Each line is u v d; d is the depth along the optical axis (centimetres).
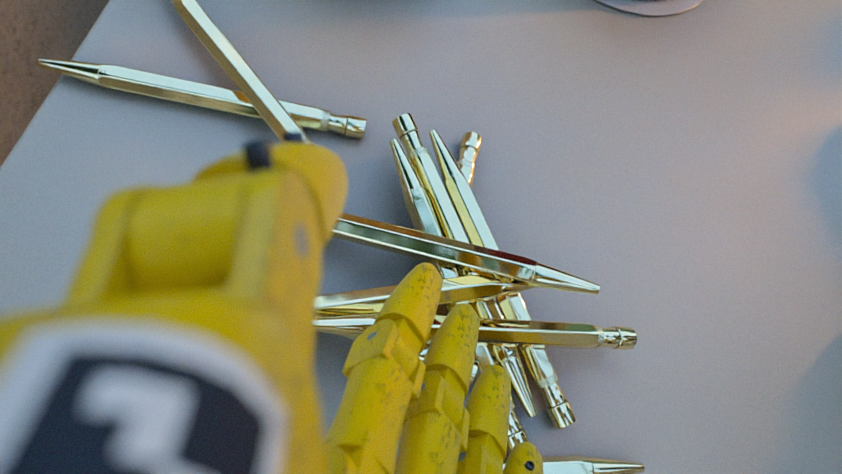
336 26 27.7
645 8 33.3
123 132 23.0
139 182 22.3
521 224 25.6
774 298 27.3
